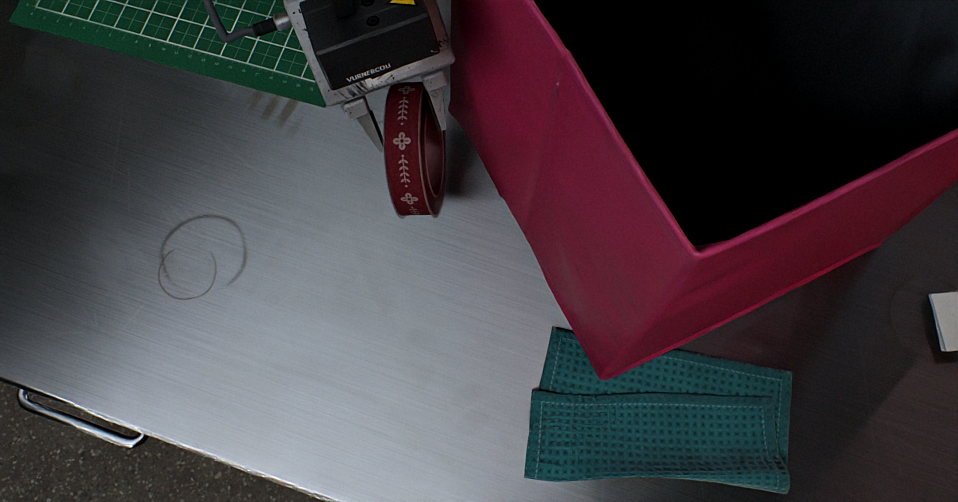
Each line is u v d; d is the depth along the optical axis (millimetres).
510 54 585
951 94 634
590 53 814
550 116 576
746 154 791
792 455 721
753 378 739
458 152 806
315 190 794
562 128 565
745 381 738
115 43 837
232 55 834
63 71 831
